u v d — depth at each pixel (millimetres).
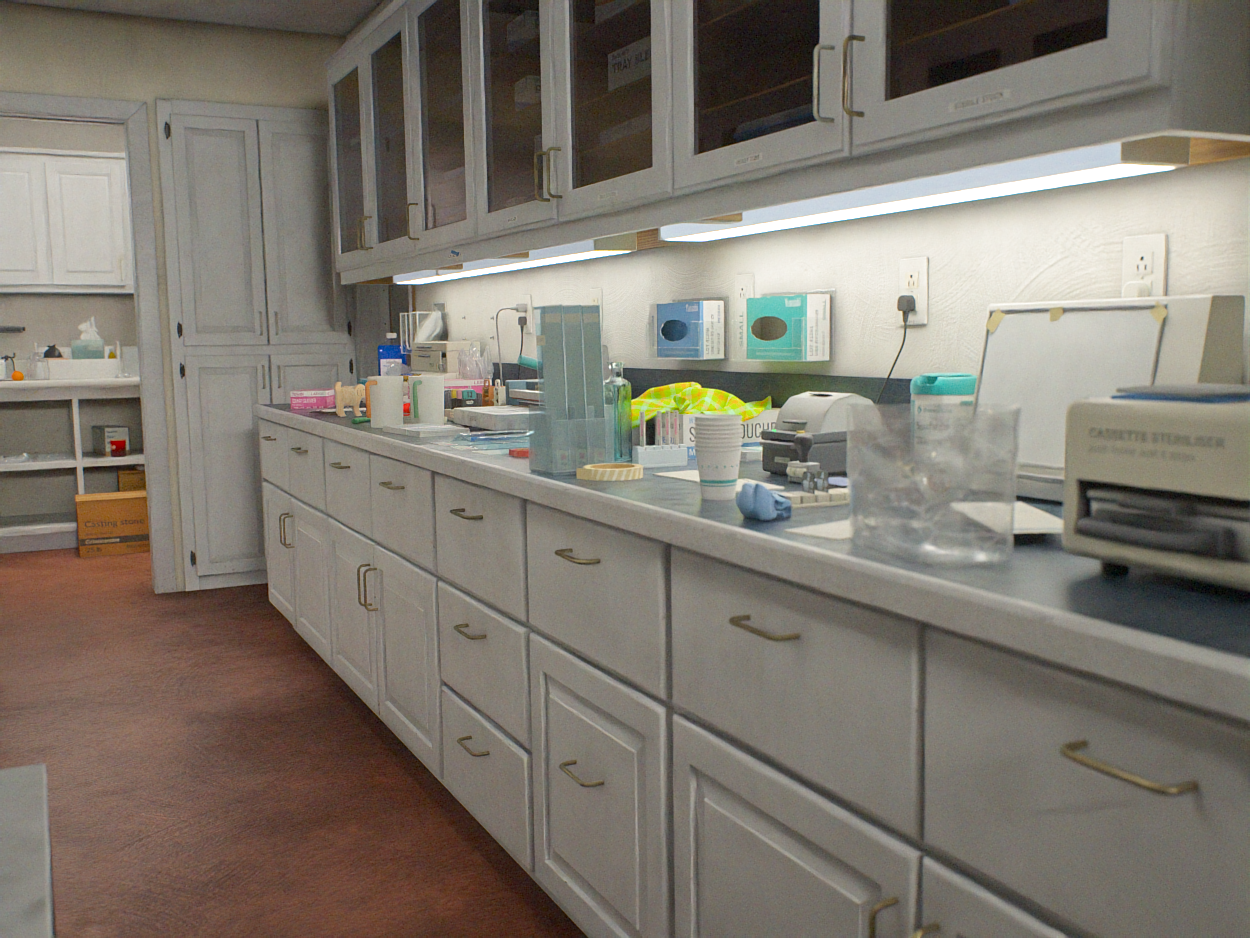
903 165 1652
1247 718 847
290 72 5313
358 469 3173
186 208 5139
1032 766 1061
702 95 2174
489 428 2981
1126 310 1574
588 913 1977
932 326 2054
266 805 2857
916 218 2073
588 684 1917
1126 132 1322
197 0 4803
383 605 3062
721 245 2650
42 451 6854
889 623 1226
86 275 6585
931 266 2047
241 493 5354
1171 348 1507
